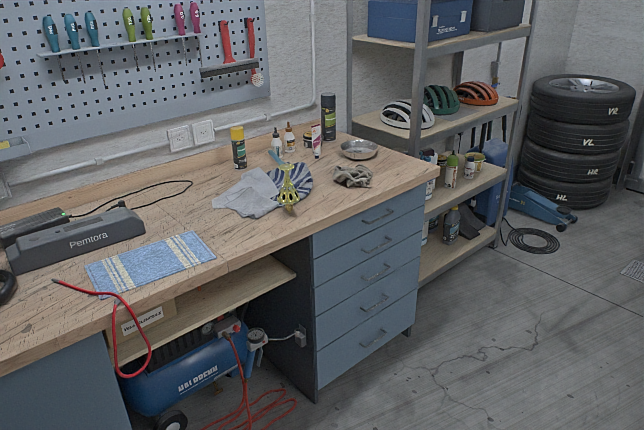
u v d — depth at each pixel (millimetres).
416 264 2104
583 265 2814
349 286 1835
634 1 3268
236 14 1785
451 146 3021
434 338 2319
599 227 3186
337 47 2179
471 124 2331
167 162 1816
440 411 1953
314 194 1685
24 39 1382
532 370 2129
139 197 1697
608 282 2667
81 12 1454
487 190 3034
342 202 1628
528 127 3486
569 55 3700
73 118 1542
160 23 1617
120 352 1427
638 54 3352
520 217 3327
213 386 2093
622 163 3661
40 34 1404
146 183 1783
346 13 2146
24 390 1129
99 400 1276
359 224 1745
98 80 1552
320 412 1963
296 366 2014
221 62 1812
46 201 1575
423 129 2193
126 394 1792
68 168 1584
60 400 1200
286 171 1487
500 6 2185
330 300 1788
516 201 3348
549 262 2849
